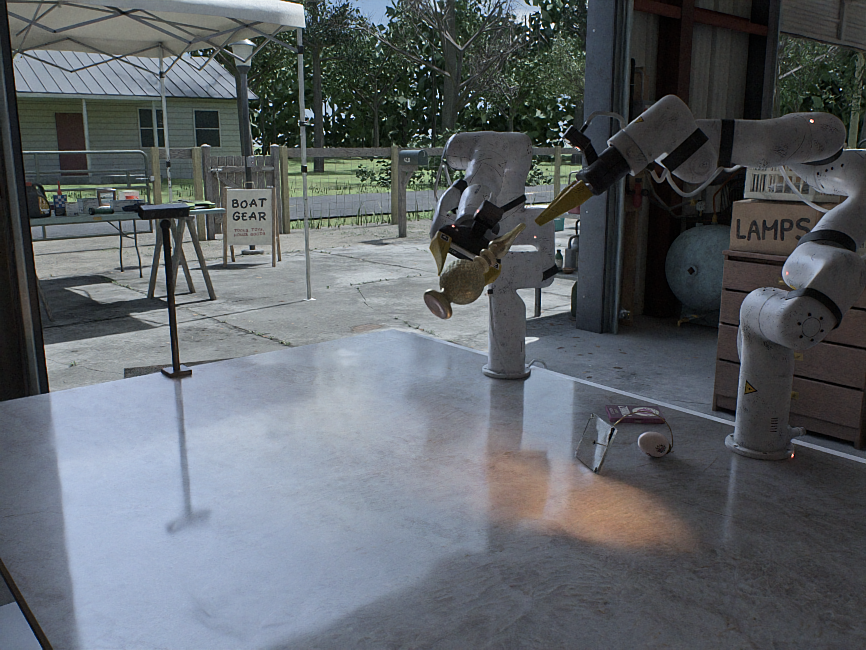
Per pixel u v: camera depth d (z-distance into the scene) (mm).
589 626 949
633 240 5678
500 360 1976
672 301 6146
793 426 3729
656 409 1700
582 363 4828
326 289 7349
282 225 12141
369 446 1524
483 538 1165
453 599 1007
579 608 986
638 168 1299
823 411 3520
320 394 1845
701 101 6309
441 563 1095
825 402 3507
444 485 1348
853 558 1102
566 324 5890
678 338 5455
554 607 989
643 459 1458
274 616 970
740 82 6658
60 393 1852
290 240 11240
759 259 3680
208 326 5835
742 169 5594
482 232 1458
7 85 2877
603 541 1155
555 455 1479
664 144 1285
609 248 5488
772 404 1445
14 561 1096
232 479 1372
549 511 1251
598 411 1725
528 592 1022
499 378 1972
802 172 1485
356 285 7560
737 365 3808
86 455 1478
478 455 1479
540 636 930
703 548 1133
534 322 5958
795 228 3519
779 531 1182
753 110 6730
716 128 1392
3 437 1568
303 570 1076
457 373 2016
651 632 936
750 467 1420
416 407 1753
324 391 1868
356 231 12419
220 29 7406
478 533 1180
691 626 947
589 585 1038
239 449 1509
